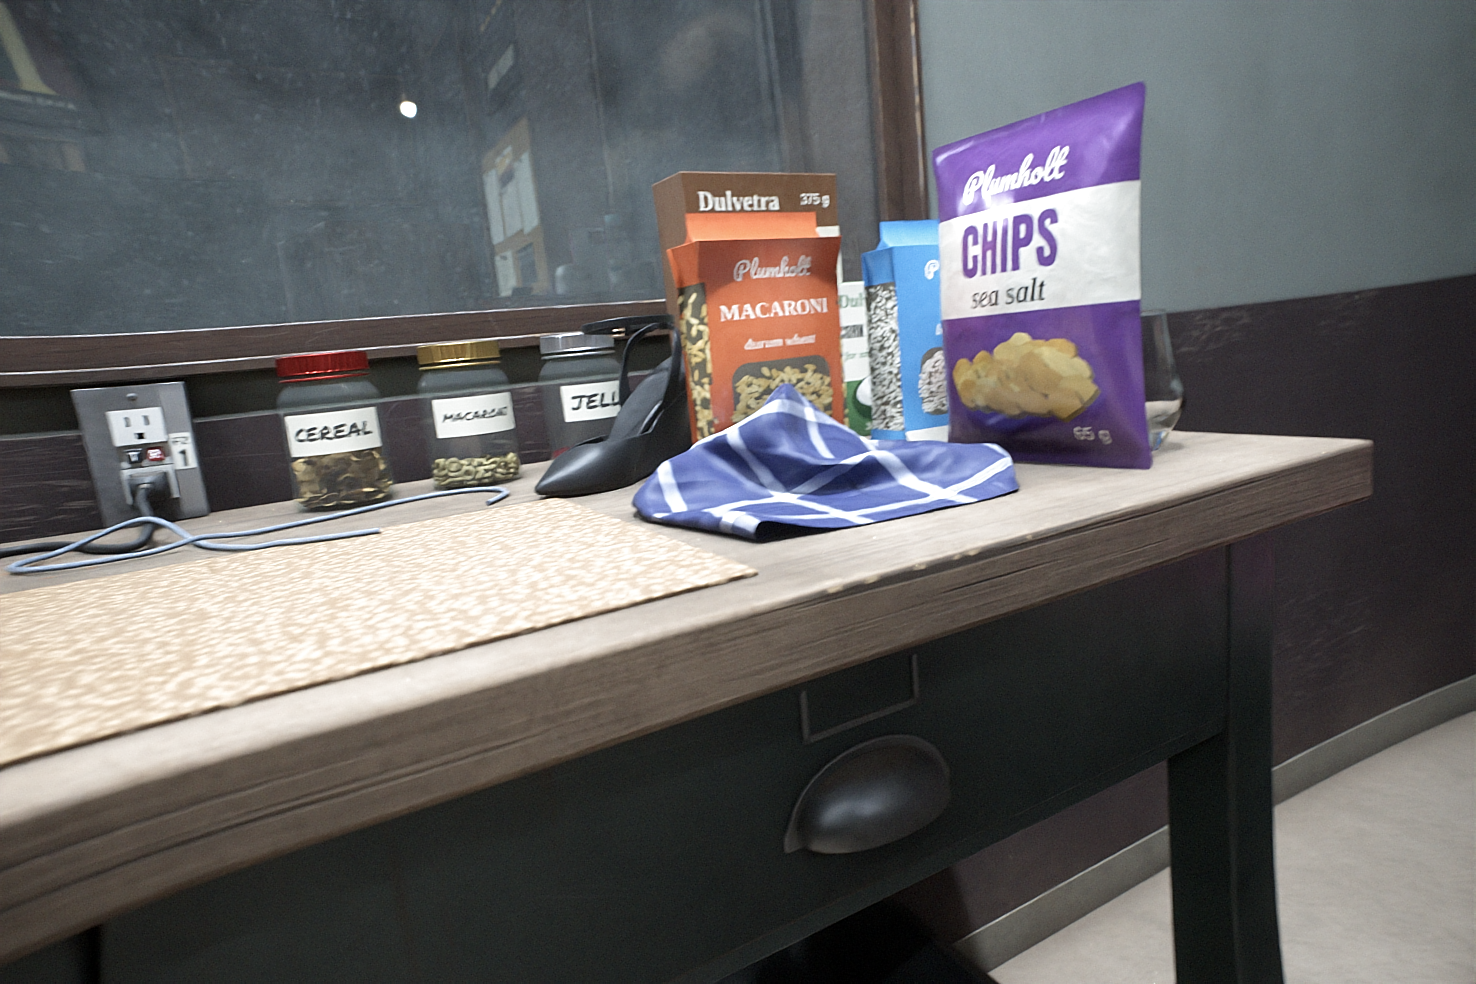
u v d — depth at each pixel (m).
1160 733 0.553
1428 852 1.574
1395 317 1.750
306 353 0.800
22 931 0.244
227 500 0.787
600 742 0.319
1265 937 0.633
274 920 0.308
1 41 3.431
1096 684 0.517
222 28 3.706
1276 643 1.662
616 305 0.980
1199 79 1.399
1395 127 1.674
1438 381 1.852
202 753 0.259
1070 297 0.541
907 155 1.145
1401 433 1.808
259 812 0.266
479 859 0.342
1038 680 0.492
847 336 0.831
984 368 0.606
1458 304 1.849
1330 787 1.761
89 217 1.154
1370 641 1.830
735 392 0.642
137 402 0.713
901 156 1.155
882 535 0.441
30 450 0.719
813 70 1.290
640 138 2.101
